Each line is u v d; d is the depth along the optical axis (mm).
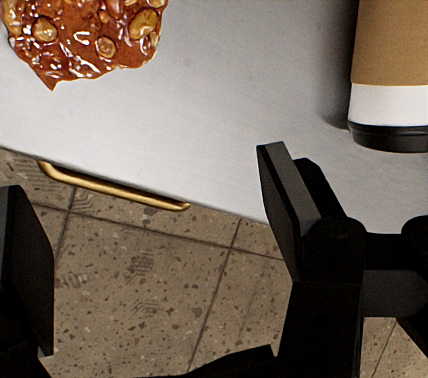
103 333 1361
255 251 1546
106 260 1290
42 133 267
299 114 350
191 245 1411
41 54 252
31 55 250
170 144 306
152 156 303
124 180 299
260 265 1577
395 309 129
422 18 312
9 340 104
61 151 275
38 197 1151
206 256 1452
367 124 338
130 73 280
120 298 1350
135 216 1289
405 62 319
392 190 432
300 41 331
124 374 1446
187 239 1397
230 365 101
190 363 1565
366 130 340
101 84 274
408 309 129
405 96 325
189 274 1442
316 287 103
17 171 1110
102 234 1260
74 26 255
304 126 356
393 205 440
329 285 104
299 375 90
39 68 253
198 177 324
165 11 279
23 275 125
